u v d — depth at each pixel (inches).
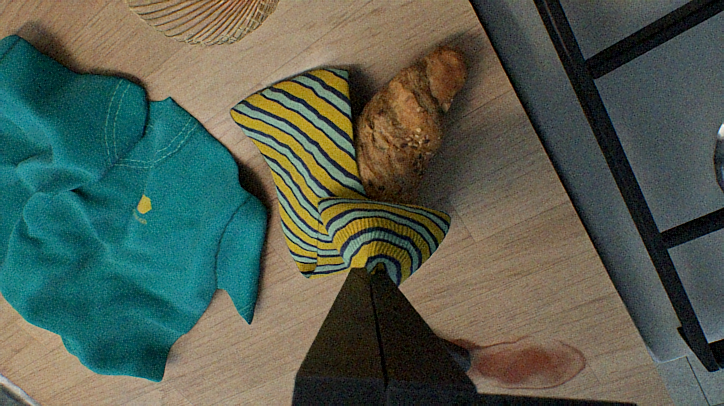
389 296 5.83
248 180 11.64
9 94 9.65
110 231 12.49
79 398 17.01
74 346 13.00
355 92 10.22
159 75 10.57
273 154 10.72
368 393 3.51
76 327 12.93
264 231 11.98
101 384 16.45
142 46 10.29
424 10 9.24
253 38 9.91
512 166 10.62
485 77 9.73
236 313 13.96
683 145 11.54
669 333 14.39
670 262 11.35
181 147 11.16
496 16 10.62
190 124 10.95
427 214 8.74
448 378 3.70
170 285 13.42
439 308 12.92
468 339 13.35
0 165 11.54
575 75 9.52
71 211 12.06
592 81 9.53
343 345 4.20
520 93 11.47
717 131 11.28
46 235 12.25
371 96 10.22
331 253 10.66
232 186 11.03
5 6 10.23
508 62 11.10
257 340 14.42
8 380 16.93
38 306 12.78
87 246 12.80
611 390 13.64
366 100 10.28
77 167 10.61
